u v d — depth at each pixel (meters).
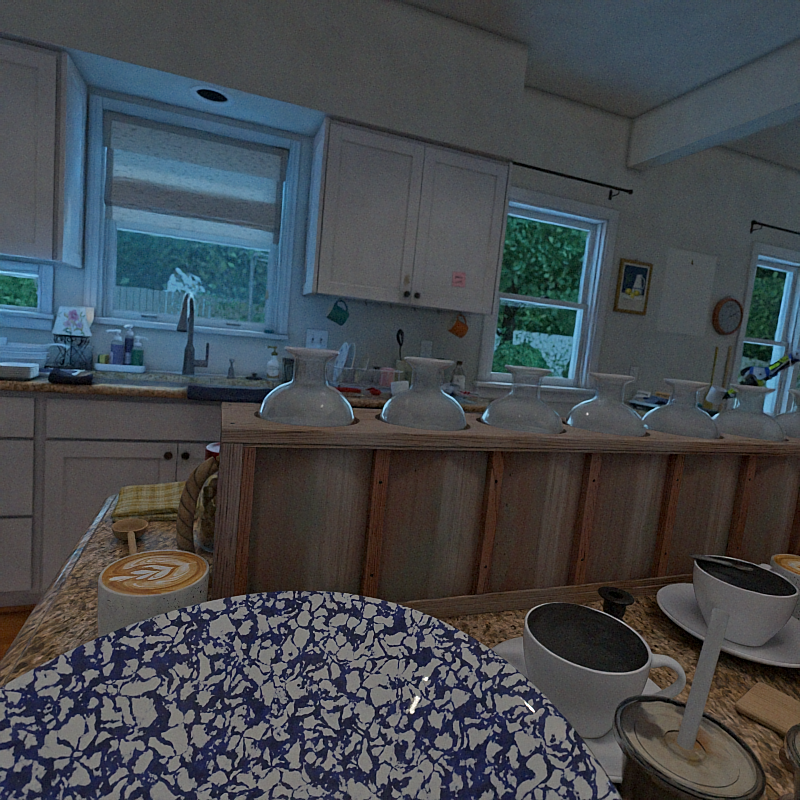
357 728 0.326
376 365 2.877
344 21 2.247
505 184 2.641
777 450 0.662
